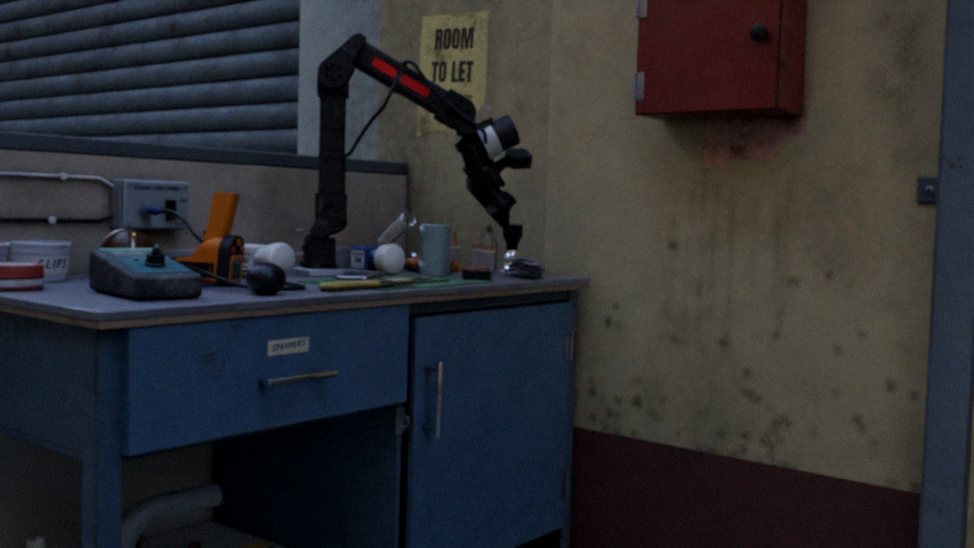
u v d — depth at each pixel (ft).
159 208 5.728
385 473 5.476
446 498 5.714
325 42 8.408
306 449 5.885
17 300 4.304
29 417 4.368
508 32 7.189
